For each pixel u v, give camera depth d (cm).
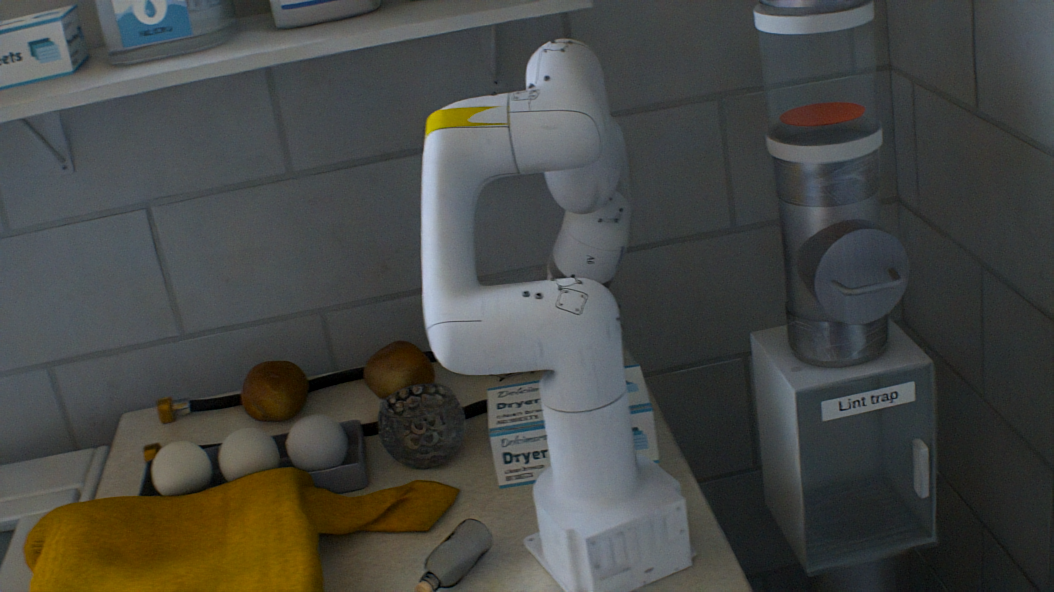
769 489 145.3
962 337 176.2
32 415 182.5
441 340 114.8
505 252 184.7
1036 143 143.8
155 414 169.3
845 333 128.1
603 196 137.5
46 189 171.0
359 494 142.6
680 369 196.2
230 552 126.6
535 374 163.9
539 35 174.1
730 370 197.2
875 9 179.8
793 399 127.5
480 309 114.1
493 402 142.9
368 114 174.4
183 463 142.0
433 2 152.3
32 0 161.7
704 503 130.9
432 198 119.3
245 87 170.5
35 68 147.5
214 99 170.4
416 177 178.7
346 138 175.2
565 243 144.4
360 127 174.9
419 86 174.1
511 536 130.5
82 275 176.2
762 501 206.8
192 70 139.3
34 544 129.8
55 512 129.0
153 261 177.1
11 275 174.5
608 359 114.5
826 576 140.9
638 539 117.2
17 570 143.0
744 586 116.9
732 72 180.1
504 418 139.1
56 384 181.7
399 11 150.1
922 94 173.5
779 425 135.2
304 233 179.1
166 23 145.0
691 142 182.9
